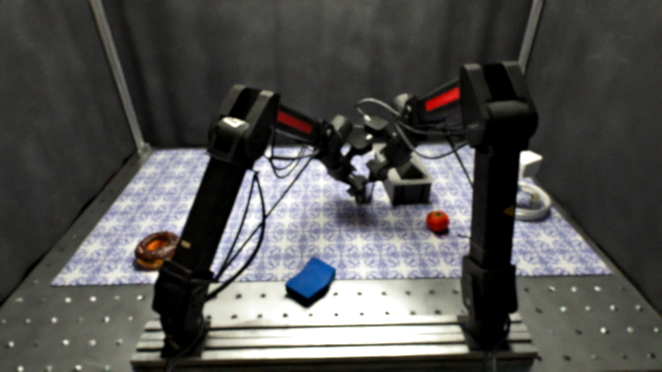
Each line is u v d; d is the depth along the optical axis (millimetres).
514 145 547
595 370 664
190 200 1102
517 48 1238
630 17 830
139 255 859
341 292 815
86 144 1091
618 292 809
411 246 930
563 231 973
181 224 1009
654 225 778
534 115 536
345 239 953
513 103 540
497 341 638
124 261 894
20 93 864
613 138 884
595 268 863
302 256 904
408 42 1225
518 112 531
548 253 906
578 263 877
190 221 620
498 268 601
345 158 943
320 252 915
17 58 861
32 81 904
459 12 1177
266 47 1226
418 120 751
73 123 1036
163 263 619
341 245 935
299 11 1165
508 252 600
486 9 1169
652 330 730
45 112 945
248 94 657
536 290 815
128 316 767
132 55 1224
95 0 1110
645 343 707
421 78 1279
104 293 818
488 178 558
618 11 858
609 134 897
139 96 1301
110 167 1218
